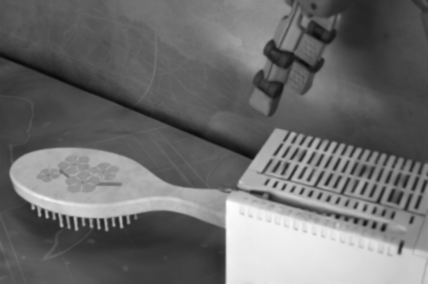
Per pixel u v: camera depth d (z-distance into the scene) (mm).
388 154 575
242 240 398
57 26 798
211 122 704
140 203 585
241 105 666
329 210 378
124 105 783
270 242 388
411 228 355
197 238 594
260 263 400
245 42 627
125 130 729
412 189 407
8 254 600
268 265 398
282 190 389
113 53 755
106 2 725
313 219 368
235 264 411
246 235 394
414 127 545
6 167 698
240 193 391
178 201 580
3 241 614
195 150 691
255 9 602
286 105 628
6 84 827
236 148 697
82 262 585
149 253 586
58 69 835
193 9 650
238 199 387
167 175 664
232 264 412
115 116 751
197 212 574
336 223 365
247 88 651
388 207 371
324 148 416
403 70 529
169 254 582
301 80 551
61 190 603
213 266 566
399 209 368
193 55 678
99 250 594
